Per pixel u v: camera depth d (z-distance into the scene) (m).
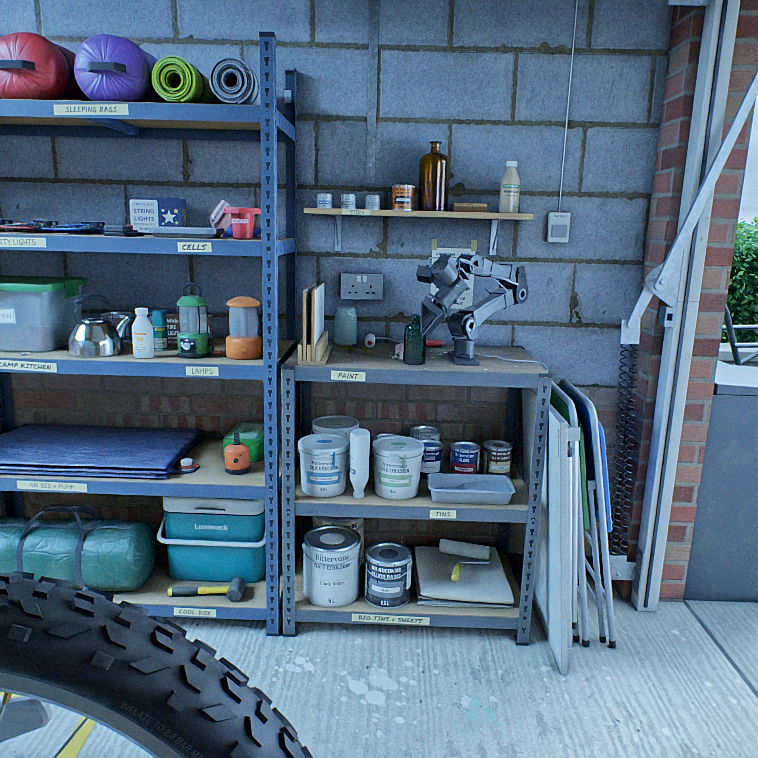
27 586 0.326
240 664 2.001
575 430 1.876
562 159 2.223
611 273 2.305
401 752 1.683
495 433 2.445
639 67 2.154
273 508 2.040
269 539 2.064
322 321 2.159
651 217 2.239
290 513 2.042
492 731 1.762
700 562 2.381
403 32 2.146
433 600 2.169
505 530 2.523
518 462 2.468
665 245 2.119
